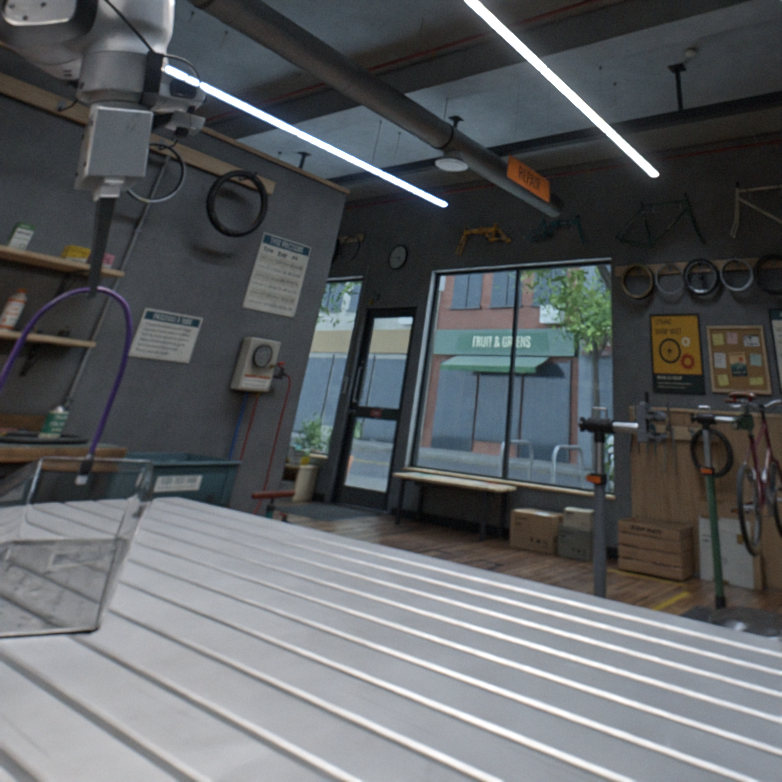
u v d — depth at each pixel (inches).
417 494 265.27
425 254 329.08
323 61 167.99
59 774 11.54
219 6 145.06
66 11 26.49
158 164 124.42
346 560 29.17
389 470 281.45
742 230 244.41
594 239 278.33
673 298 246.24
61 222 107.59
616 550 214.57
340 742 13.36
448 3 192.30
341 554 30.27
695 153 245.83
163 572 25.31
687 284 242.86
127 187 27.67
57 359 102.69
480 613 22.83
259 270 138.46
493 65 202.92
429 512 258.44
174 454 112.41
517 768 12.88
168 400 116.11
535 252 292.06
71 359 104.37
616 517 219.75
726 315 232.36
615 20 183.01
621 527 203.14
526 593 25.94
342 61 173.29
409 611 22.44
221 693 15.16
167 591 22.62
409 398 290.89
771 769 13.61
